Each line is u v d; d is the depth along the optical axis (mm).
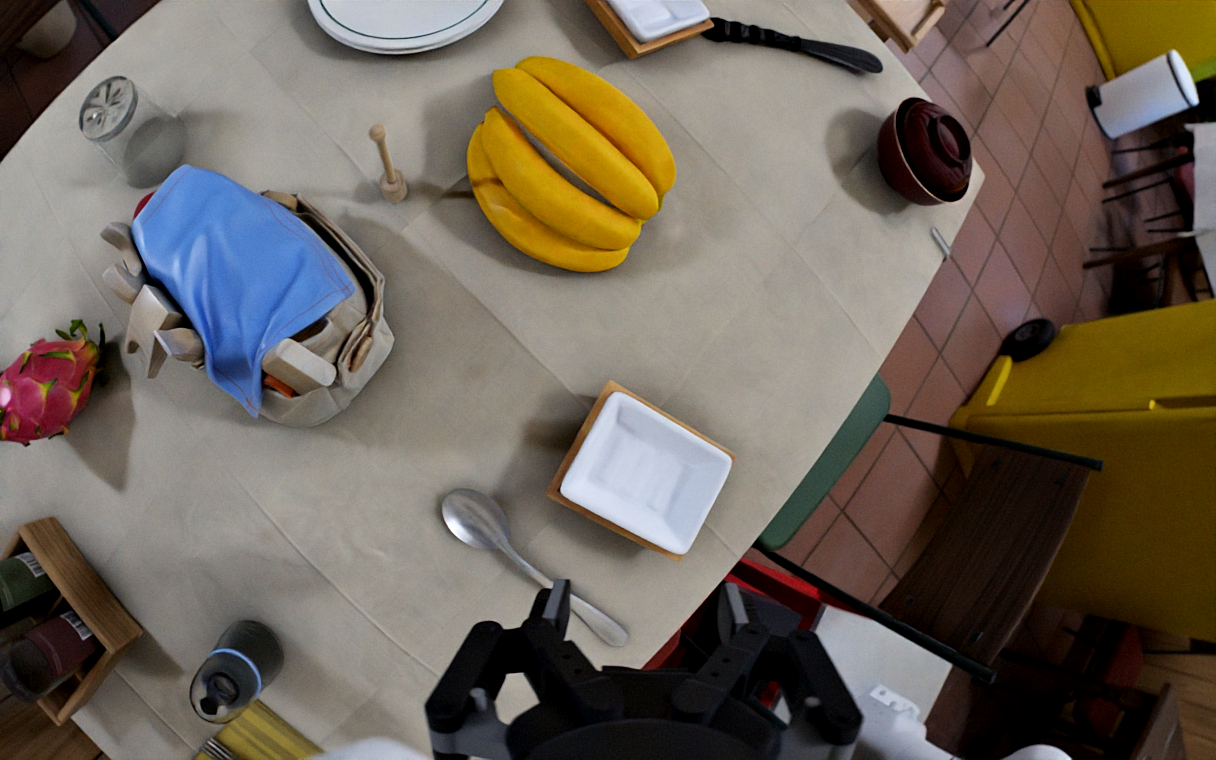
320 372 261
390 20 424
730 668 155
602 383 446
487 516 410
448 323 424
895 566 1352
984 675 437
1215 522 645
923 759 498
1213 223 1071
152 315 260
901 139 476
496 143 387
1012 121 1725
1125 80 1746
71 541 324
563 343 442
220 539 363
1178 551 758
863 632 685
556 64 395
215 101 396
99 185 363
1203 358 740
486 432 422
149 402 361
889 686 689
